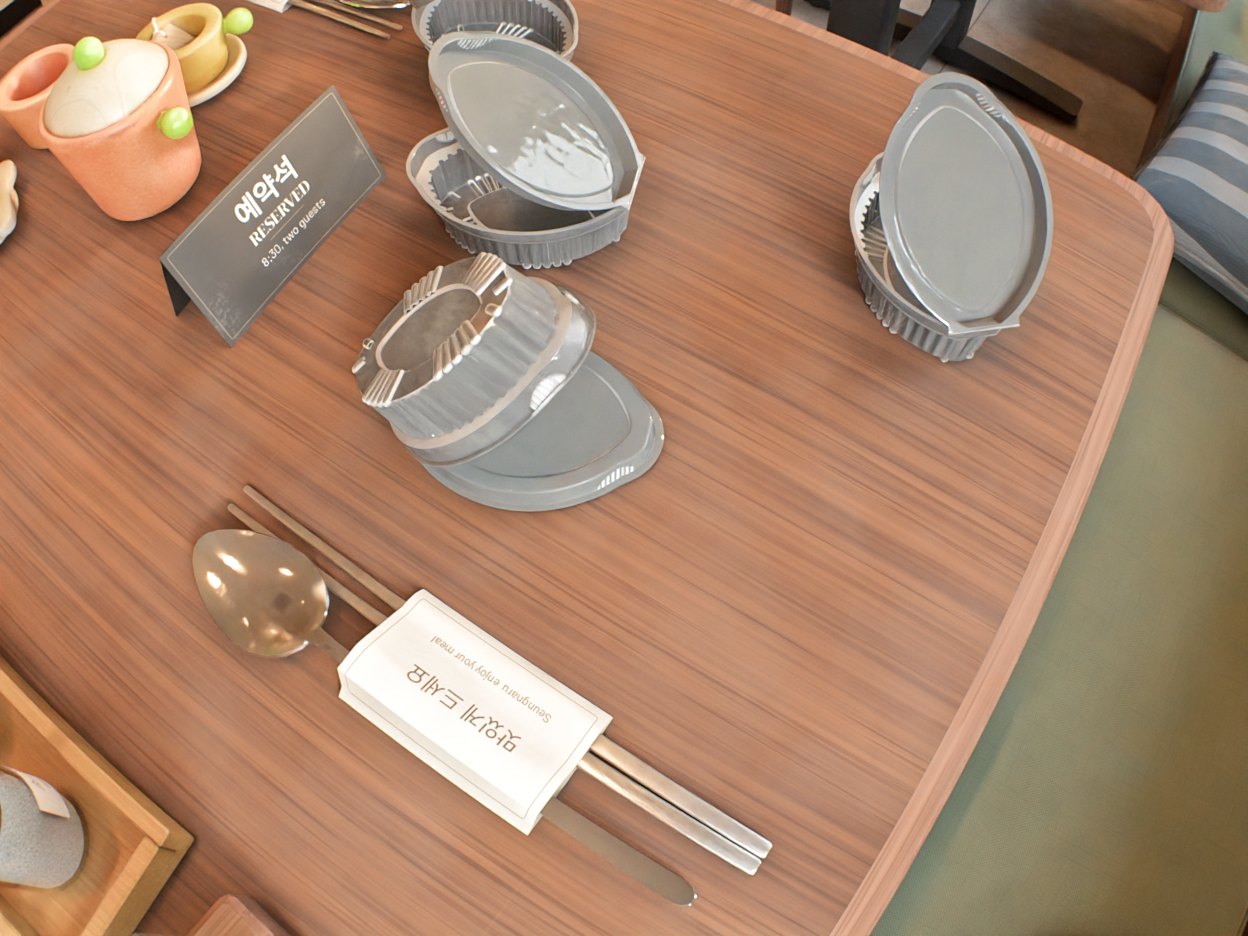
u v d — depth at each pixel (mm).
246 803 299
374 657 306
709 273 395
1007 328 382
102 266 407
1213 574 626
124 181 385
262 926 263
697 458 356
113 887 263
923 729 309
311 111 379
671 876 285
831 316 385
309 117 379
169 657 322
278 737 310
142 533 345
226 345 383
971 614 327
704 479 352
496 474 344
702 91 447
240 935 259
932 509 346
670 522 345
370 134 438
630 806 300
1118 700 588
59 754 298
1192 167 697
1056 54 1554
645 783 300
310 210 396
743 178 420
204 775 303
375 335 346
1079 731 580
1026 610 327
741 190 416
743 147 429
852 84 451
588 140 376
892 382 370
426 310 329
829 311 386
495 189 418
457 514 347
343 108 392
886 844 292
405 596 333
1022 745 575
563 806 292
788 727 311
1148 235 409
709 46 464
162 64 370
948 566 335
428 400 304
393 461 357
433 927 282
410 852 293
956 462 354
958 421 362
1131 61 1560
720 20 475
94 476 356
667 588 334
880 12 958
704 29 471
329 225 407
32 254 414
